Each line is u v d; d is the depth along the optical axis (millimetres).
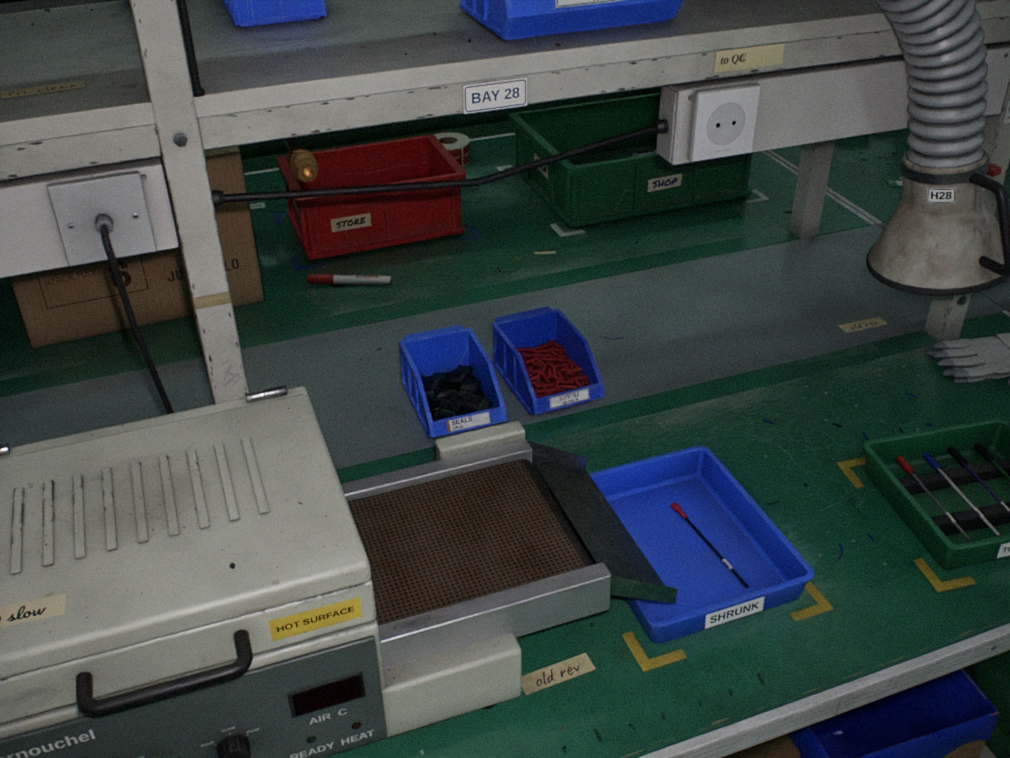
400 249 1769
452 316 1583
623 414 1366
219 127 956
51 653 733
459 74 1013
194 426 948
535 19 1048
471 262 1727
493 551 988
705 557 1136
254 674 812
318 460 905
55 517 844
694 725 957
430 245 1781
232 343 1083
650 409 1375
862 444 1308
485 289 1650
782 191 1960
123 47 1066
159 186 963
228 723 832
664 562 1131
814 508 1208
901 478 1219
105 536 825
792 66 1151
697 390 1411
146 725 800
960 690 1503
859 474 1259
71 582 782
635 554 1053
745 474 1261
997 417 1353
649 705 977
